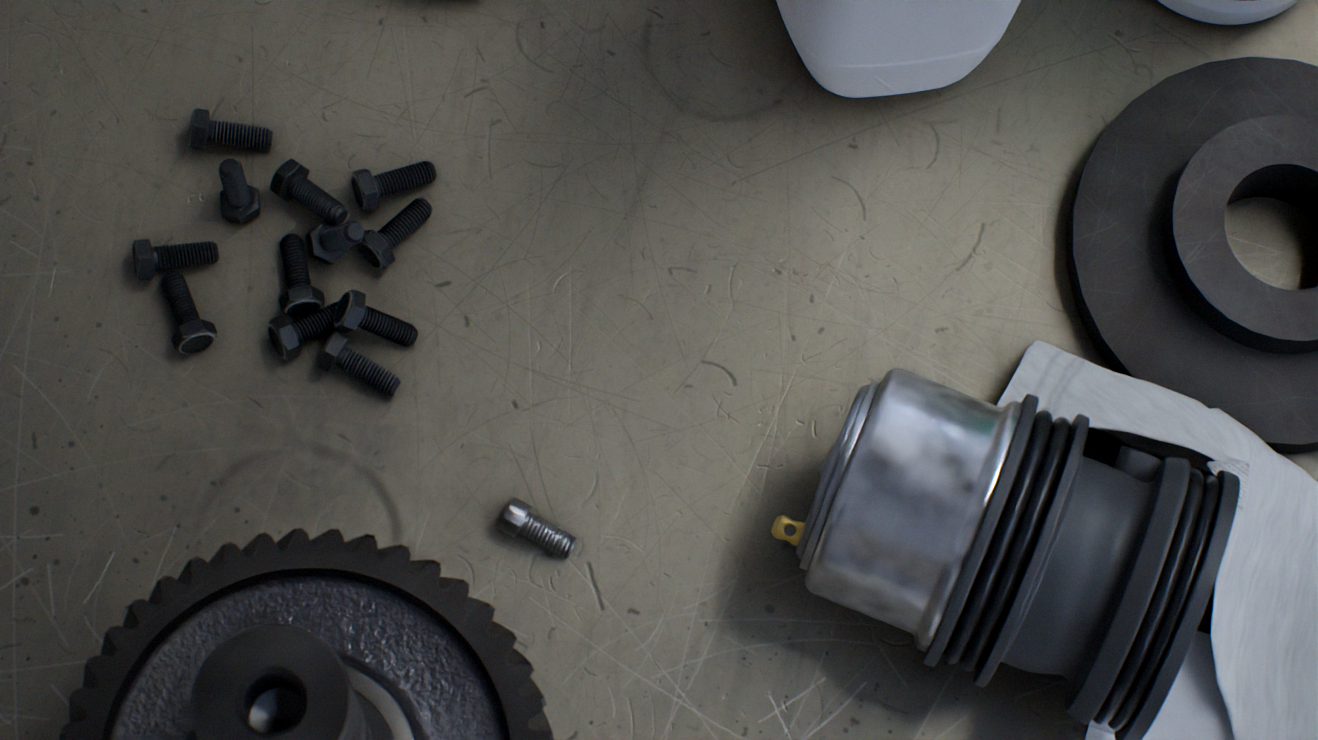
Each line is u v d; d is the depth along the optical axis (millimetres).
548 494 862
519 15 913
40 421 860
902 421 793
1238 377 873
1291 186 897
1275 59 912
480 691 776
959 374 883
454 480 862
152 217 883
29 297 872
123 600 844
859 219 898
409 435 866
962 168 906
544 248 888
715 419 874
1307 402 873
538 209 892
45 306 872
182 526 852
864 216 898
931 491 785
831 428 875
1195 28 927
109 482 855
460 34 910
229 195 871
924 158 906
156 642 771
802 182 901
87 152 889
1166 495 786
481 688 776
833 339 884
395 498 859
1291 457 881
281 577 780
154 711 769
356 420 866
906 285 892
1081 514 786
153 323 872
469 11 913
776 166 902
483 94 904
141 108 895
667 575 857
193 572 775
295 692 677
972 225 900
